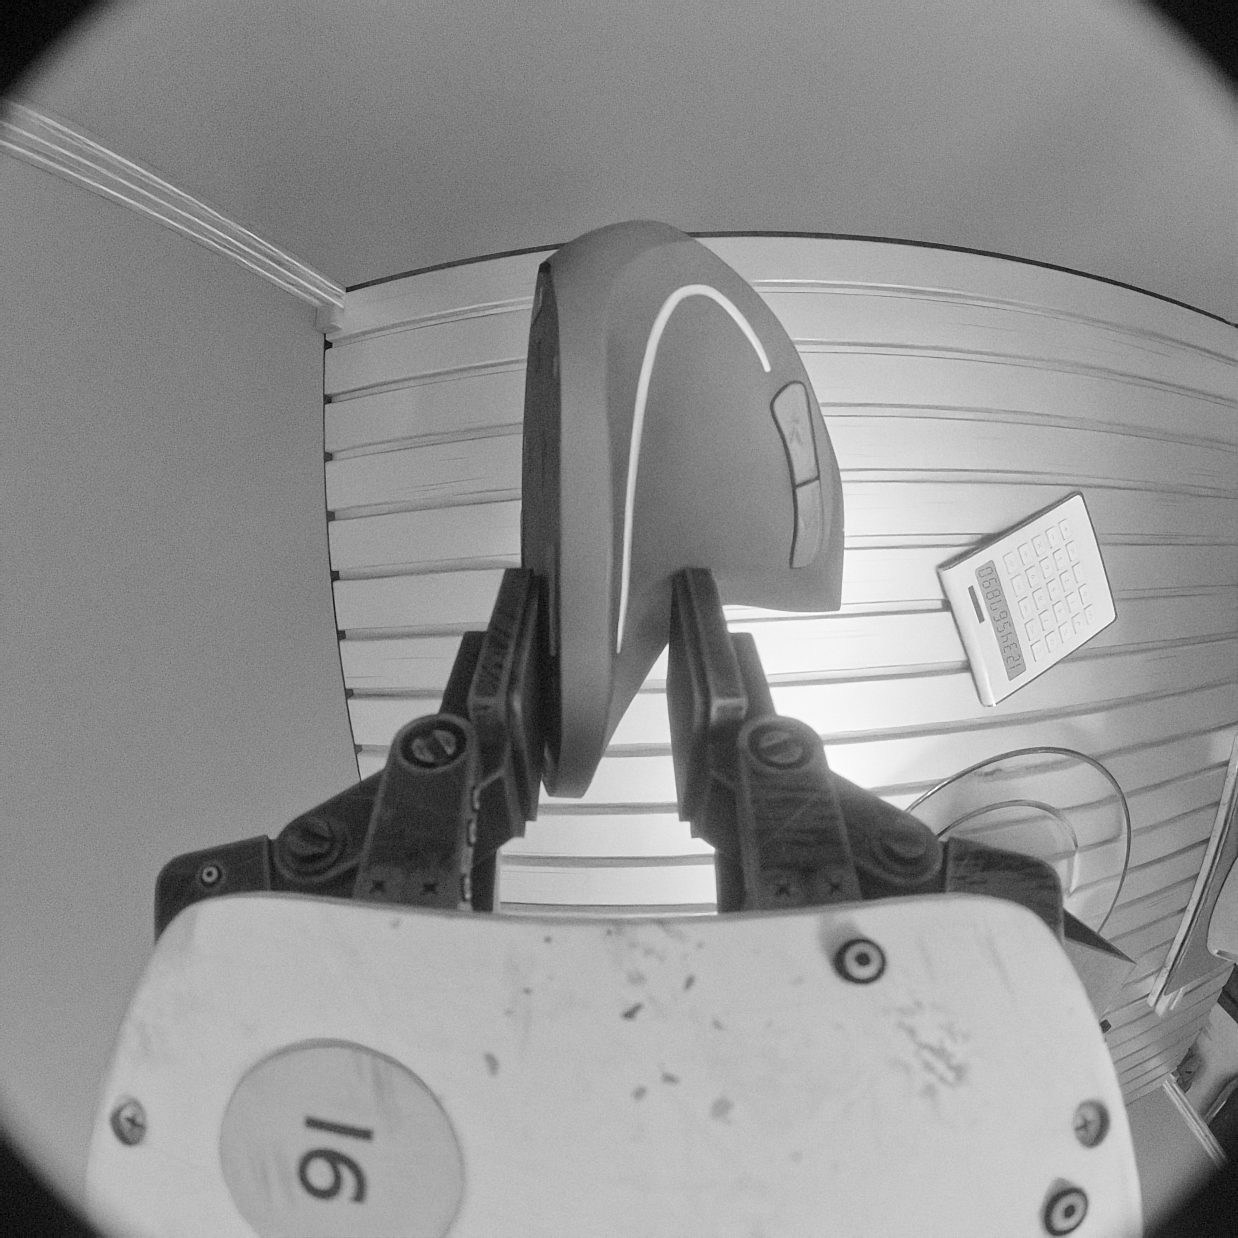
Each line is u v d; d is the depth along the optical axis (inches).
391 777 2.83
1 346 5.25
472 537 17.32
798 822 2.65
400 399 16.91
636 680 5.28
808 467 4.40
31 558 6.73
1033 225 12.15
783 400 4.18
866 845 2.76
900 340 15.43
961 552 16.16
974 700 16.73
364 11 5.22
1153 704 16.08
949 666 17.12
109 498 8.71
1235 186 5.78
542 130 9.93
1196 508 14.90
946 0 4.77
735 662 3.51
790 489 4.49
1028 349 14.98
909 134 9.34
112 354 8.21
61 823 6.87
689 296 3.80
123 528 9.17
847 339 15.60
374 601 17.85
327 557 17.68
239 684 13.04
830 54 7.08
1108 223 10.56
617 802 18.09
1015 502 15.77
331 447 17.29
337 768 17.42
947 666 17.13
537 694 4.13
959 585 15.63
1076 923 14.61
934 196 11.94
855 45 6.67
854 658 16.88
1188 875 16.77
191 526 11.38
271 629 14.59
